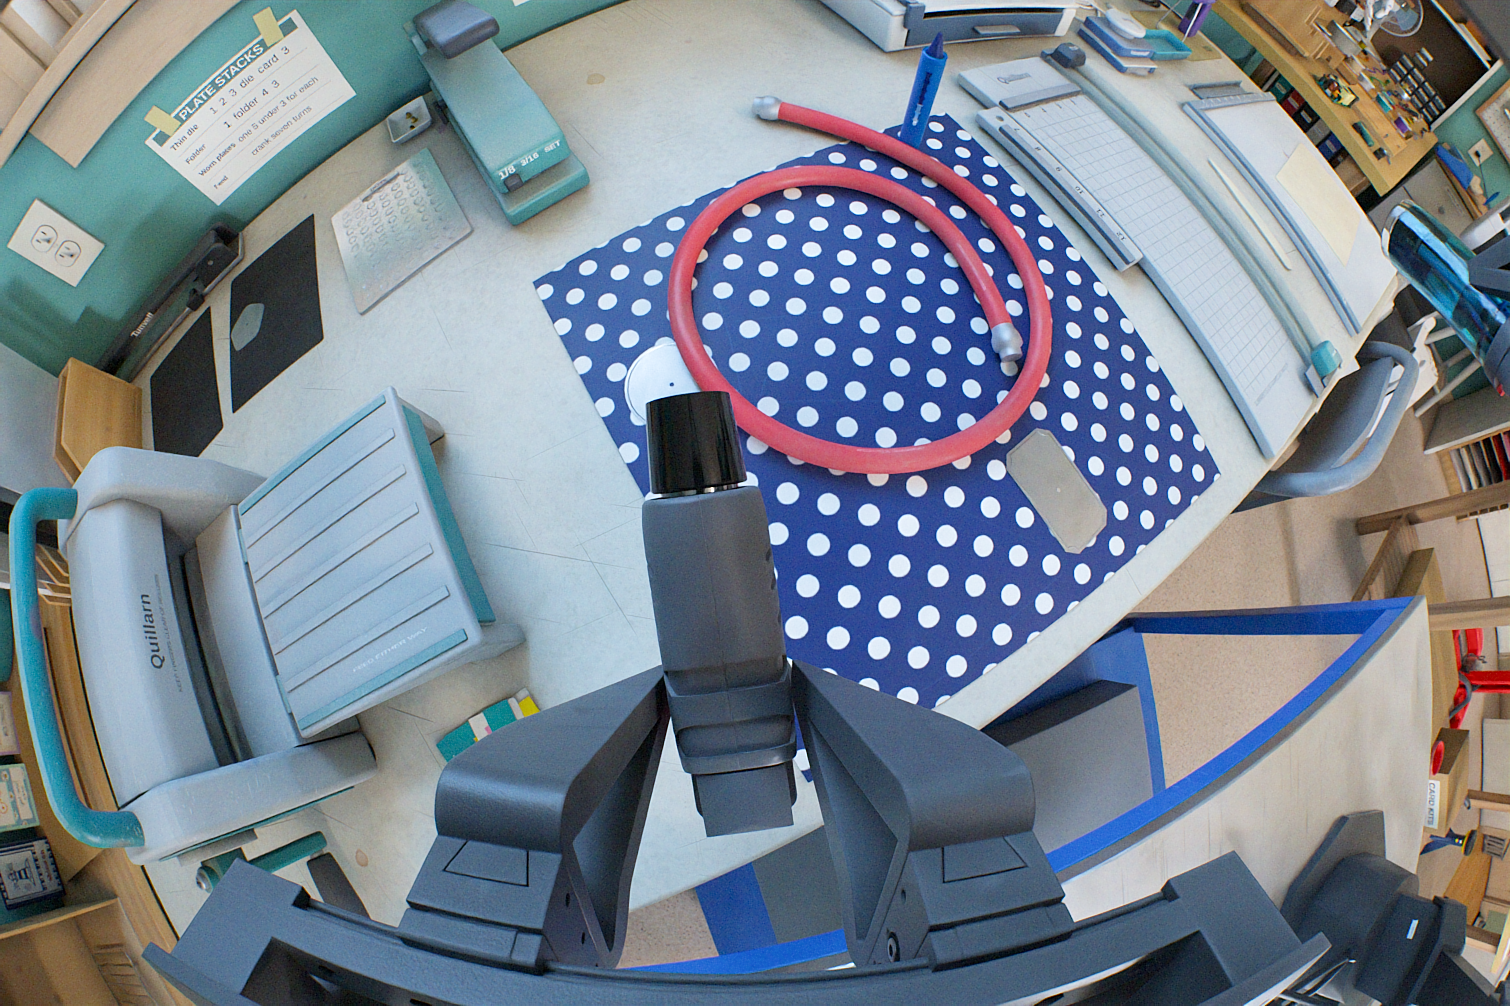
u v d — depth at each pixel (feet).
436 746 0.983
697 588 0.348
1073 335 1.080
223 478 0.844
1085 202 1.075
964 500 1.027
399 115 1.290
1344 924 0.508
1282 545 3.279
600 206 1.182
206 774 0.549
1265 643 3.152
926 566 1.008
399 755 0.980
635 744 0.326
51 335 0.885
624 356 1.103
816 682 0.382
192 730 0.587
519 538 1.050
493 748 0.241
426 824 0.952
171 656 0.609
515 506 1.062
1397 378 2.166
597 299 1.130
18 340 0.745
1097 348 1.073
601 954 0.237
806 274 1.122
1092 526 1.004
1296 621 1.395
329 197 1.267
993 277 1.110
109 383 1.034
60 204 0.613
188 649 0.803
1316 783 0.755
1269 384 0.996
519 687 1.000
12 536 0.362
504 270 1.162
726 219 1.155
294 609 0.814
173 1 0.444
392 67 1.196
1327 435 1.243
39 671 0.352
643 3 1.361
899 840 0.212
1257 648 3.152
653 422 0.361
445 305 1.155
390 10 0.995
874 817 0.320
